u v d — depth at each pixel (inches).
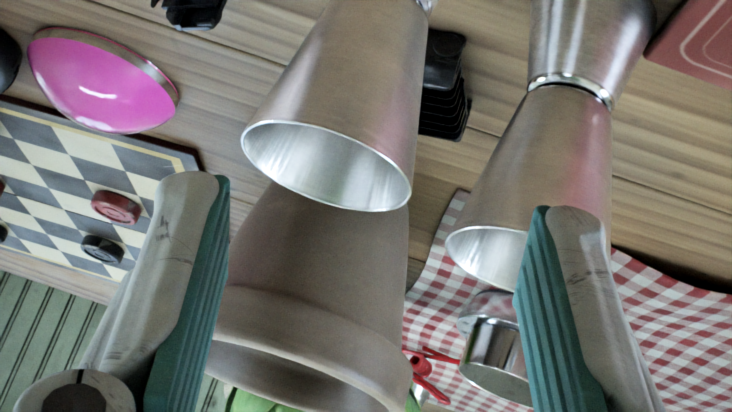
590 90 11.69
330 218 17.95
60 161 23.13
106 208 24.06
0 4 17.38
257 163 11.11
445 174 18.01
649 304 19.83
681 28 12.04
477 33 13.80
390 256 18.33
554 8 12.02
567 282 7.07
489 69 14.51
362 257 17.84
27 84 20.14
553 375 6.82
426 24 11.12
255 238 17.98
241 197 22.12
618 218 17.48
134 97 17.67
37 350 98.13
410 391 23.55
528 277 7.89
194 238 7.03
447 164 17.63
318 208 18.05
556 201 10.74
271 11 14.91
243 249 17.95
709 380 23.04
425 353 27.94
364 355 16.90
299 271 17.32
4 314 99.00
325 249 17.63
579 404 6.26
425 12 11.31
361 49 10.35
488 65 14.43
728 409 24.48
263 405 21.42
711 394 23.77
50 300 99.91
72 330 99.13
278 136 11.26
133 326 6.32
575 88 11.61
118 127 18.26
